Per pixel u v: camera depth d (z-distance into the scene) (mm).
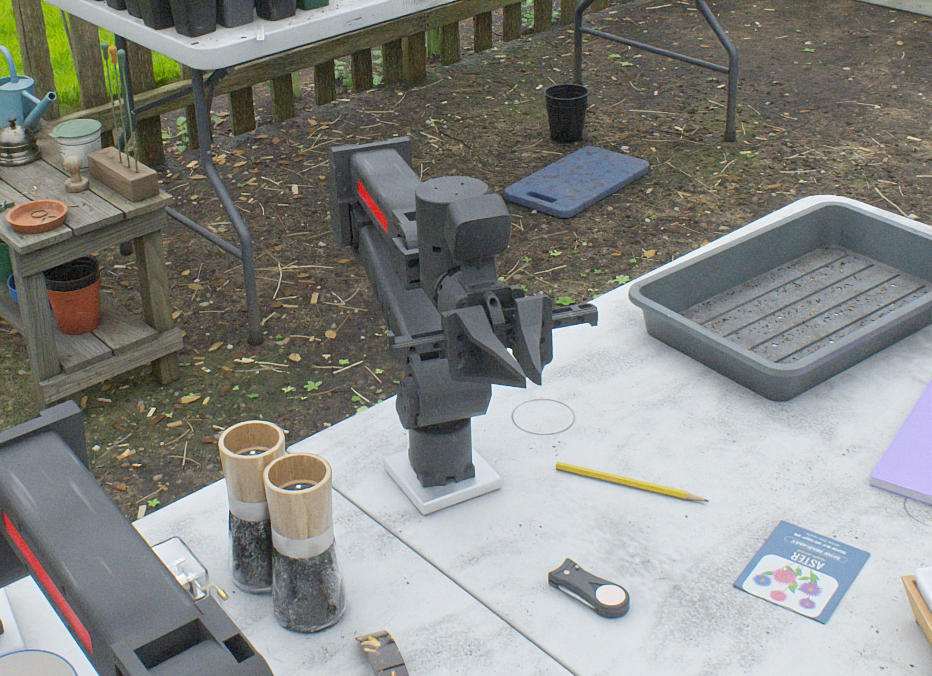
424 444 1294
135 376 2930
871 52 4539
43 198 2726
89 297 2790
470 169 3841
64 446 825
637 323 1593
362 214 1448
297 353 2979
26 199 2726
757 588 1172
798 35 4739
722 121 4060
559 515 1279
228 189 3804
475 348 1061
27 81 3042
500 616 1166
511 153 3928
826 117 4043
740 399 1438
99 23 2952
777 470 1323
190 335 3075
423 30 4429
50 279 2832
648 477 1325
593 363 1519
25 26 3562
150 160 3932
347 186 1439
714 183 3664
